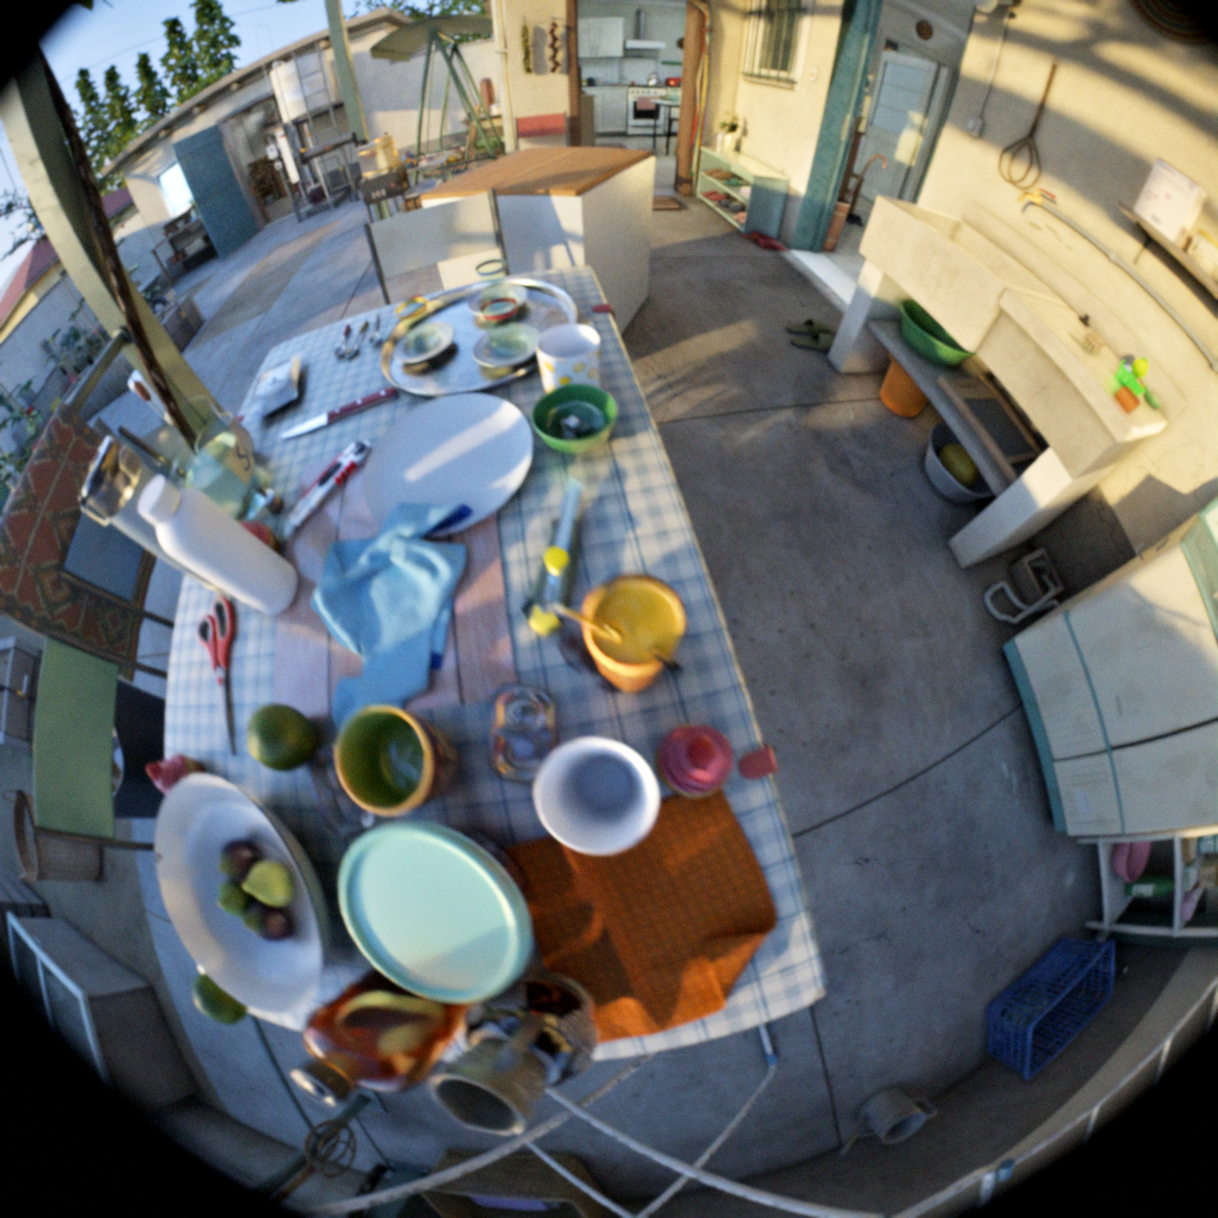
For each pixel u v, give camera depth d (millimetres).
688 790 300
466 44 2797
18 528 215
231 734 318
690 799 327
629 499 485
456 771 331
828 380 1726
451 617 408
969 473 1338
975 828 812
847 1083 384
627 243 1486
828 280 2263
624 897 280
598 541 458
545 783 251
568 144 2361
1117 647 613
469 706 366
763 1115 352
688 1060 514
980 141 852
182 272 3628
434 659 383
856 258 2545
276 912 206
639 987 225
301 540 447
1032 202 799
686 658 396
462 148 2977
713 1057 516
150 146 1621
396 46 1626
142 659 961
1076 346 665
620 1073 323
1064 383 713
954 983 530
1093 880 572
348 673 370
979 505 1407
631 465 510
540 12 1415
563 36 1628
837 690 1070
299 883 246
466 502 477
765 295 2090
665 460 516
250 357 1918
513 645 398
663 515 475
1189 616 391
